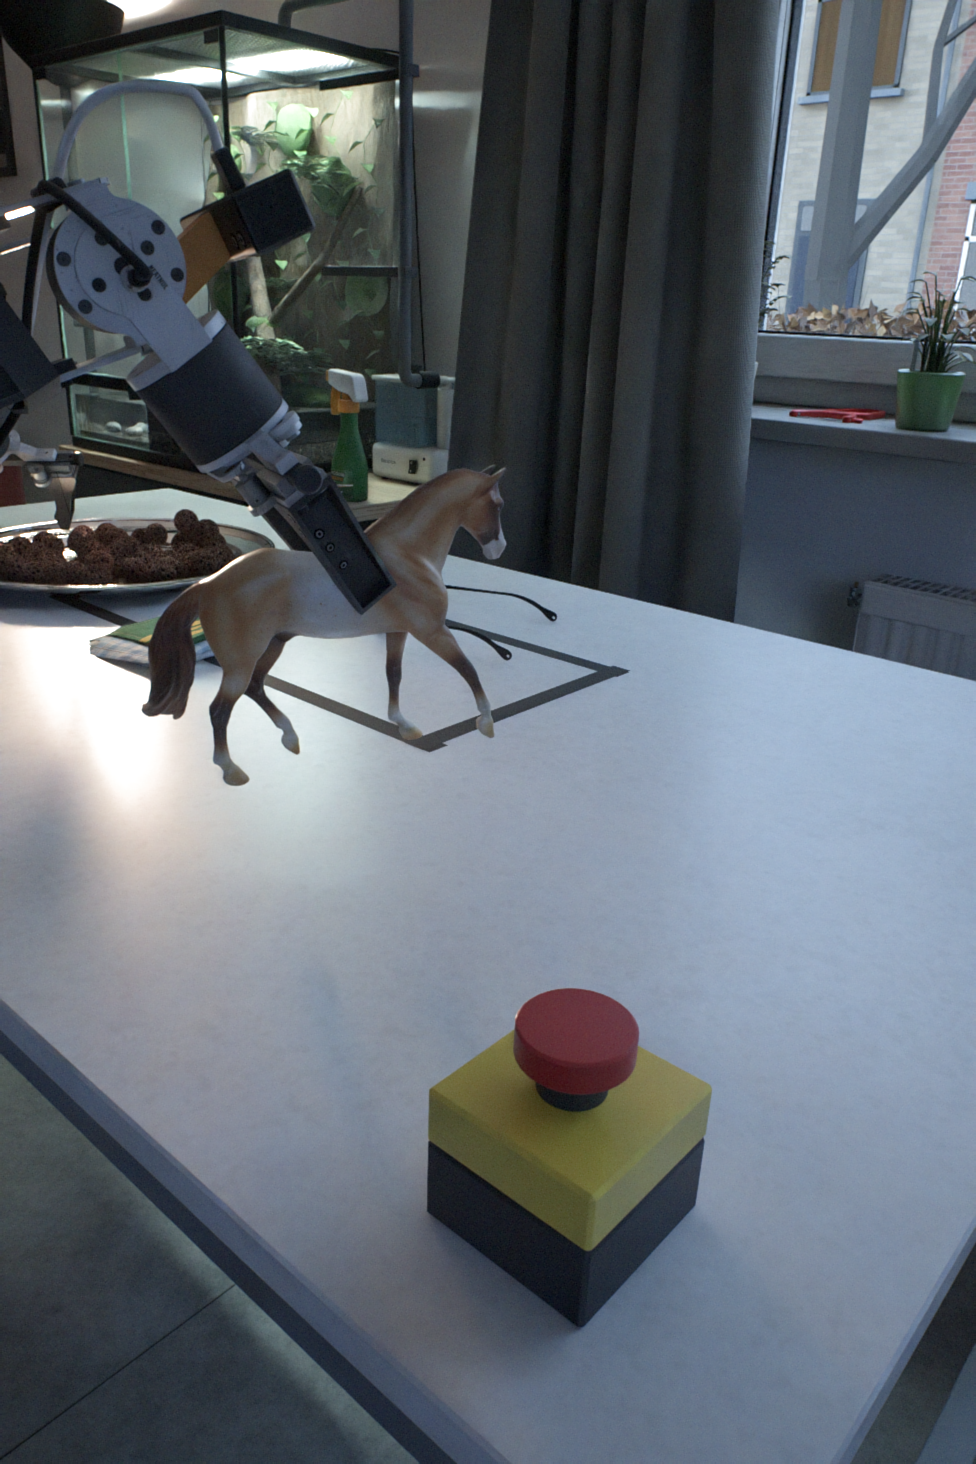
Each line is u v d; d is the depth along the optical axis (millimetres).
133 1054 434
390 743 748
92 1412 1096
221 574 565
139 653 887
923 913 560
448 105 1892
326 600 563
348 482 1683
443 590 581
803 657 973
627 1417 299
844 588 1633
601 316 1438
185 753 719
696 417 1417
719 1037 458
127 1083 418
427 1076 428
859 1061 447
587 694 858
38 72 1922
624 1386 308
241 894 553
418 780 693
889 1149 400
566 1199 311
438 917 539
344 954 506
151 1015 458
